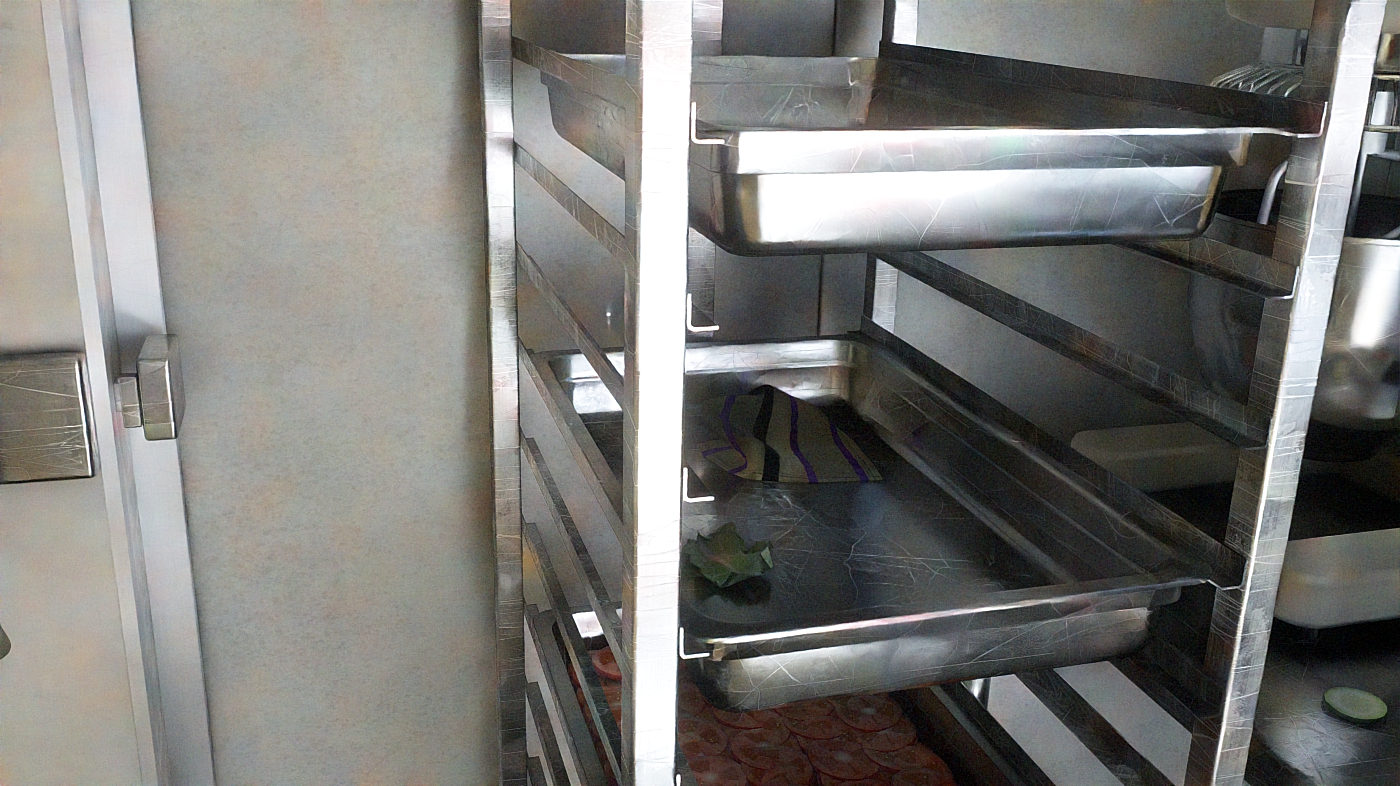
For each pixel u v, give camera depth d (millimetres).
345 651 1241
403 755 1294
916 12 1130
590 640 1212
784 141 592
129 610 1061
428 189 1129
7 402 962
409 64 1092
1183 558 756
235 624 1200
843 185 611
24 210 947
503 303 1103
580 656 968
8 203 943
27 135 932
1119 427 1425
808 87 1107
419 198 1129
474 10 1094
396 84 1094
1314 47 654
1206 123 706
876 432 1131
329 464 1179
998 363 1354
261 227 1098
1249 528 724
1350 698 921
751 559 873
